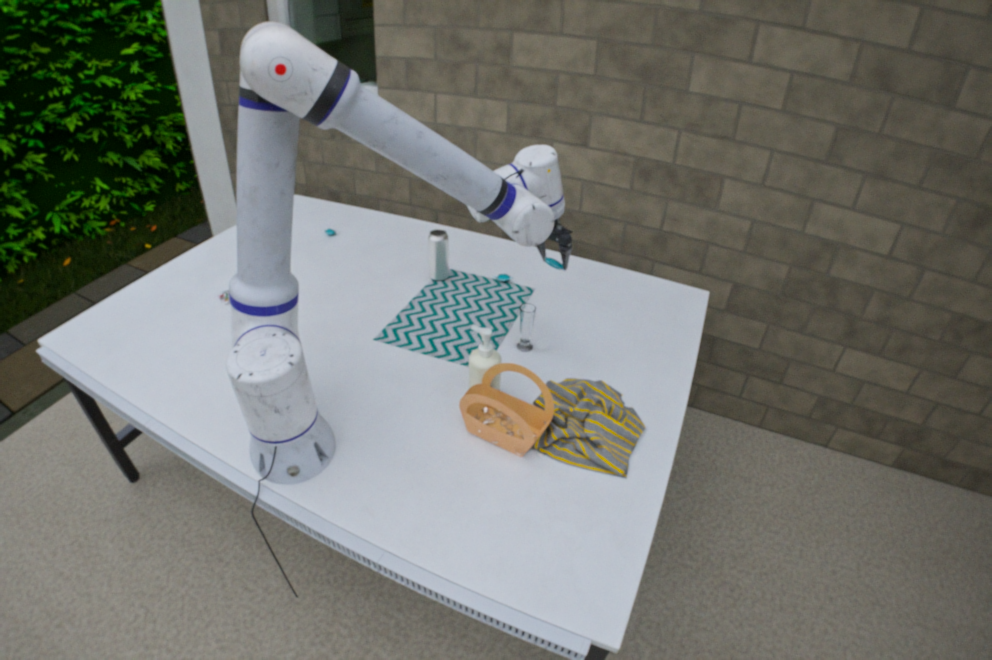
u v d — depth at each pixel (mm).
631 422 1233
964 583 1549
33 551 1524
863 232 1607
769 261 1821
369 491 1056
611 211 1998
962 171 1359
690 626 1496
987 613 1448
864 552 1685
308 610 1498
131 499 1760
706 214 1838
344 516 1001
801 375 2000
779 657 1394
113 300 1593
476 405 1230
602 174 1931
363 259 1852
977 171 1338
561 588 896
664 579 1637
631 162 1856
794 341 1939
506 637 1471
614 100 1756
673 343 1514
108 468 1865
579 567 932
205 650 1350
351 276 1754
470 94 1968
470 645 1446
